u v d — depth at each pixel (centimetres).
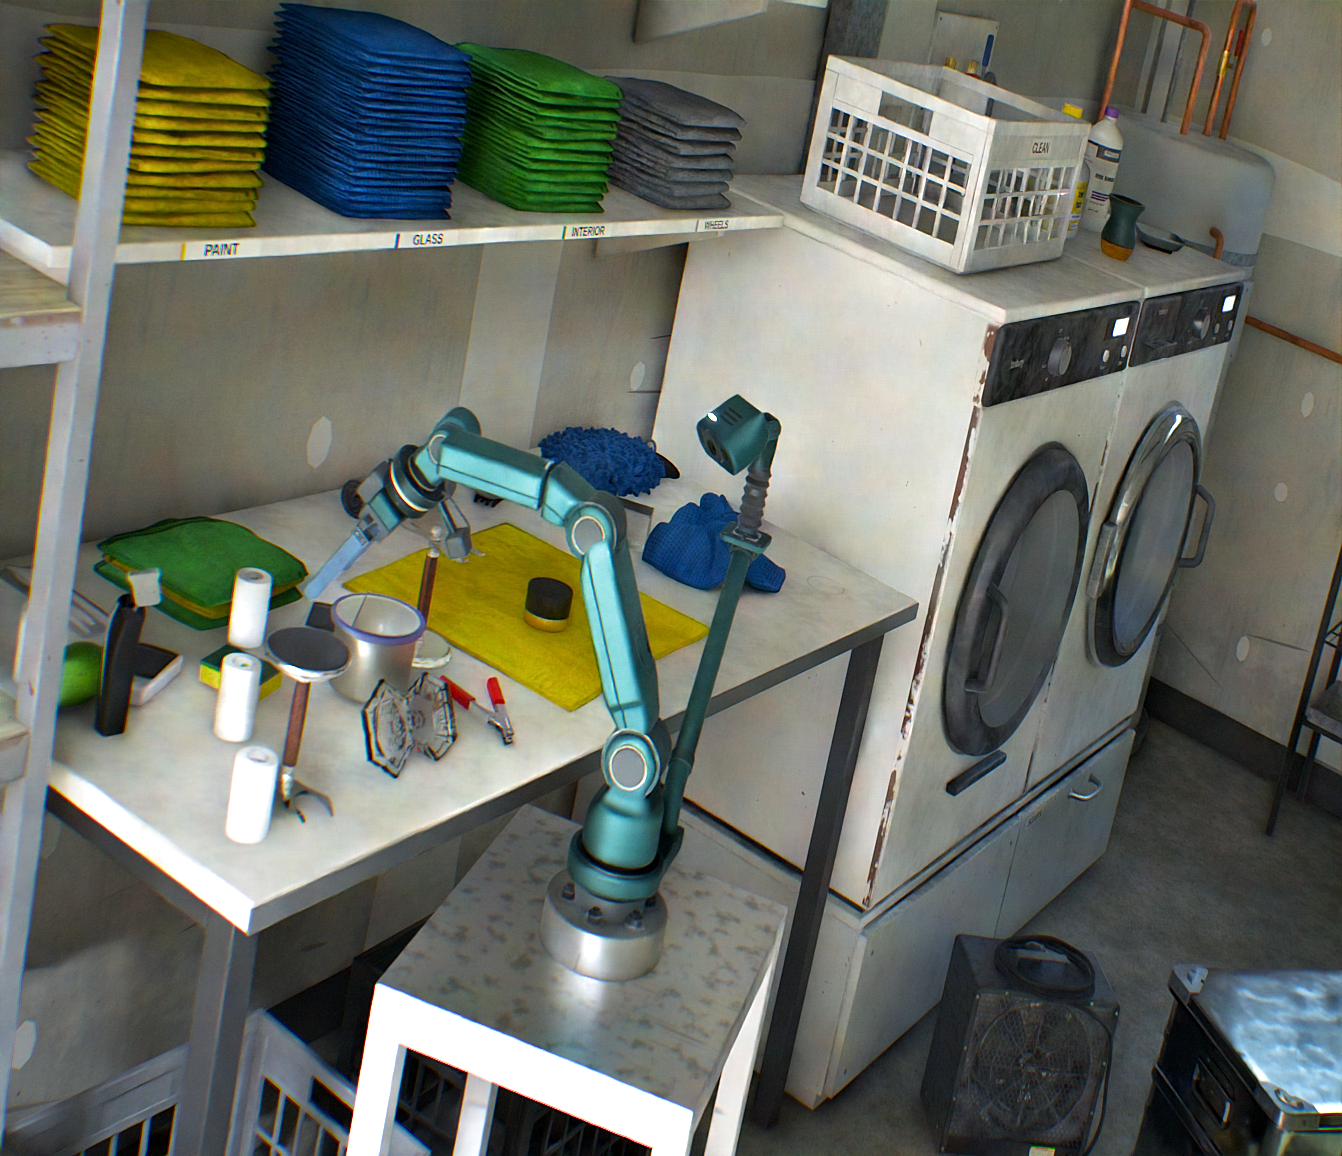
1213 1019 345.8
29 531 241.0
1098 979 356.8
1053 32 485.9
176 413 257.5
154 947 283.0
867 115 339.1
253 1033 268.0
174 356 254.3
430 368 302.5
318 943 318.1
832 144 387.2
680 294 350.1
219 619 239.1
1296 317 543.4
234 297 261.0
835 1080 347.1
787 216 338.0
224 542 250.9
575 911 215.5
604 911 215.2
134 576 204.4
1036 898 430.2
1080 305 350.3
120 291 243.3
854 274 332.5
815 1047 347.9
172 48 219.5
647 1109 198.5
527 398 327.8
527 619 266.9
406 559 273.7
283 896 193.5
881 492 333.4
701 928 229.8
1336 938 478.1
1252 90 544.1
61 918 264.6
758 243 341.2
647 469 325.7
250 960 198.1
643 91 304.7
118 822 198.4
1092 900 456.4
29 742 191.8
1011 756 388.7
